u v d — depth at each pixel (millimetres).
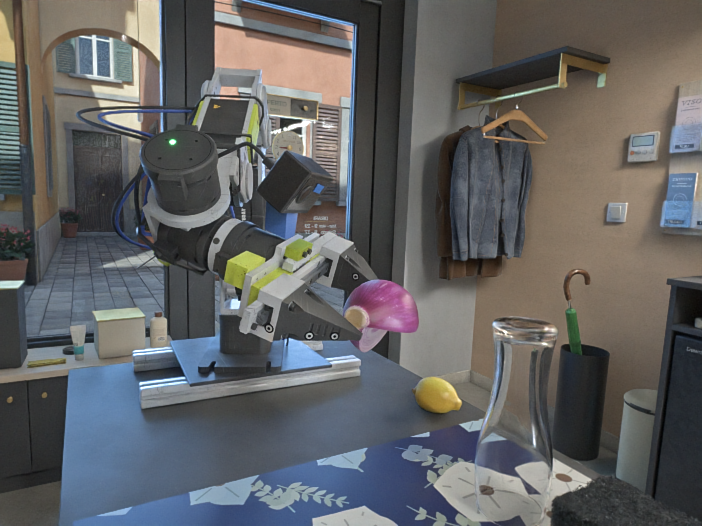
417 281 2754
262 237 448
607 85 2203
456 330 2950
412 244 2702
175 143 406
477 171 2404
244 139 565
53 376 1752
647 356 2087
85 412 675
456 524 465
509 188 2525
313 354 850
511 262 2731
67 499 483
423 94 2603
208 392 731
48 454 1797
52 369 1758
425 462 575
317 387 795
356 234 2674
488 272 2678
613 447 2225
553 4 2436
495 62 2786
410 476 544
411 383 828
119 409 688
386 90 2626
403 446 610
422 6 2527
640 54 2070
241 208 756
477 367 2997
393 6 2579
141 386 702
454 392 699
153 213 424
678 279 1515
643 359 2102
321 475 539
